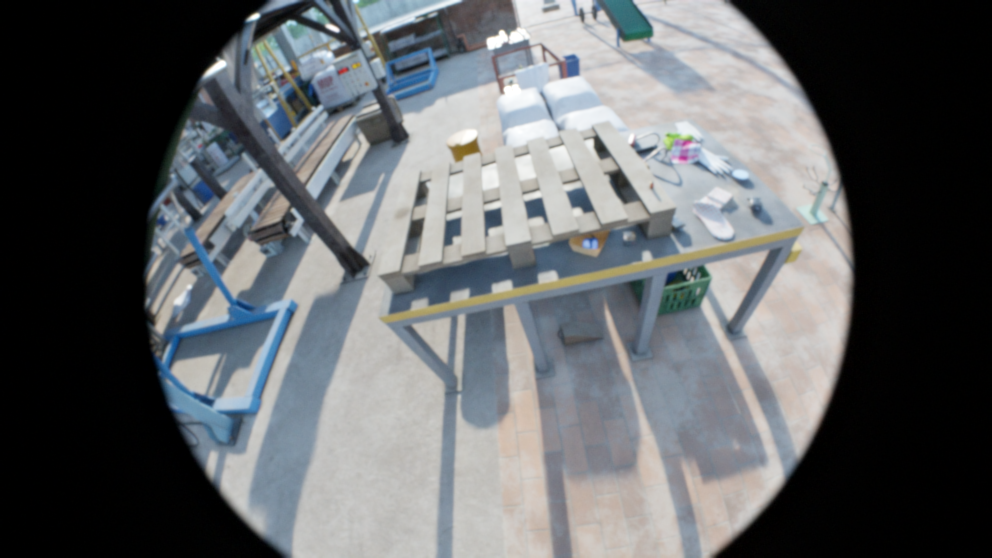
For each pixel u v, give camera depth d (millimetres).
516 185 1425
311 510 1601
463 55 7887
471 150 3319
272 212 3299
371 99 7249
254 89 2995
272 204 3454
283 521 1573
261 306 2815
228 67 2541
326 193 4286
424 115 5335
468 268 1359
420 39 7682
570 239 1248
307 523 1551
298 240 3632
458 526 1420
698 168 1412
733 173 1306
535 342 1559
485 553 1317
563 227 1167
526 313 1359
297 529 1532
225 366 2554
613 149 1425
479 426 1731
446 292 1299
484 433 1699
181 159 3296
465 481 1556
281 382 2280
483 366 1968
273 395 2215
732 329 1660
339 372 2212
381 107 4337
